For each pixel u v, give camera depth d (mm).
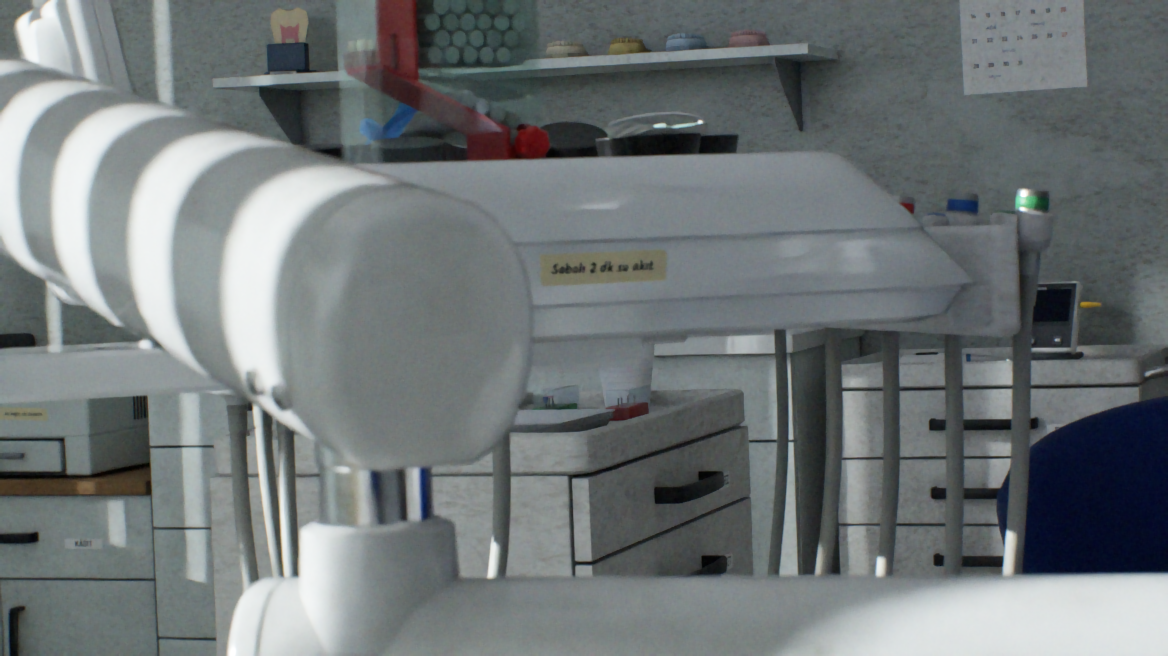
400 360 843
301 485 2565
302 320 846
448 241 843
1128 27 4381
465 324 851
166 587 4472
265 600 895
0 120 1213
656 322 1438
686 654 847
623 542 2566
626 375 2961
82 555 4566
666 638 851
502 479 1639
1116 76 4391
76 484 4540
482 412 860
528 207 1391
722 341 4102
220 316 921
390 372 842
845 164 1473
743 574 2981
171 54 4953
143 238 1000
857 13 4527
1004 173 4460
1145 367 4028
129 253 1017
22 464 4618
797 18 4561
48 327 5067
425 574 881
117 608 4549
